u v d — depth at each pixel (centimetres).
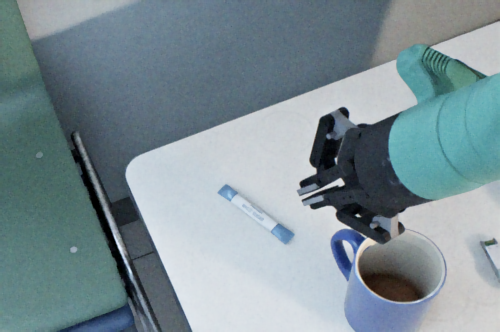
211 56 137.8
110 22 124.6
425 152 51.0
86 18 122.6
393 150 53.9
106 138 148.8
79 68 131.3
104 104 140.6
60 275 102.4
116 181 161.3
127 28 126.7
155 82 139.4
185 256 82.2
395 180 54.8
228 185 85.0
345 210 66.4
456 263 74.3
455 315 71.7
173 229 84.3
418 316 66.2
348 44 145.3
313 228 80.2
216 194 85.4
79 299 100.0
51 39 124.2
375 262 72.3
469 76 54.6
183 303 79.4
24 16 118.8
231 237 82.1
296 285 77.3
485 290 72.2
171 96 143.8
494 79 45.3
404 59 54.6
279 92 151.7
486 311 71.1
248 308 77.3
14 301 102.0
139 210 86.8
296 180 83.8
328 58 147.1
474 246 74.8
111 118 144.3
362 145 57.9
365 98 87.3
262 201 83.5
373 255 71.0
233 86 146.3
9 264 105.5
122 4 122.2
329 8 135.7
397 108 85.5
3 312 101.5
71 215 107.4
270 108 89.8
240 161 86.9
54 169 112.7
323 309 75.3
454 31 150.8
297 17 135.4
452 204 77.7
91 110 140.9
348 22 140.1
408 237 67.7
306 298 76.3
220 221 83.4
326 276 77.1
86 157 114.6
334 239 71.5
